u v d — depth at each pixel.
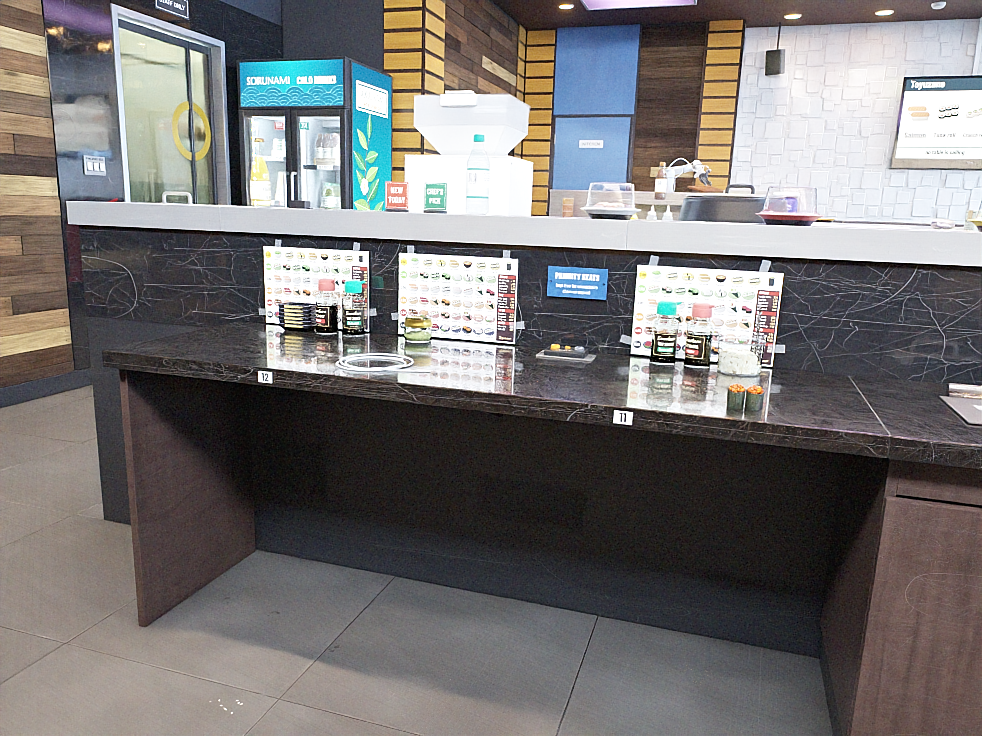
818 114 7.720
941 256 1.594
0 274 3.749
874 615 1.319
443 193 2.115
